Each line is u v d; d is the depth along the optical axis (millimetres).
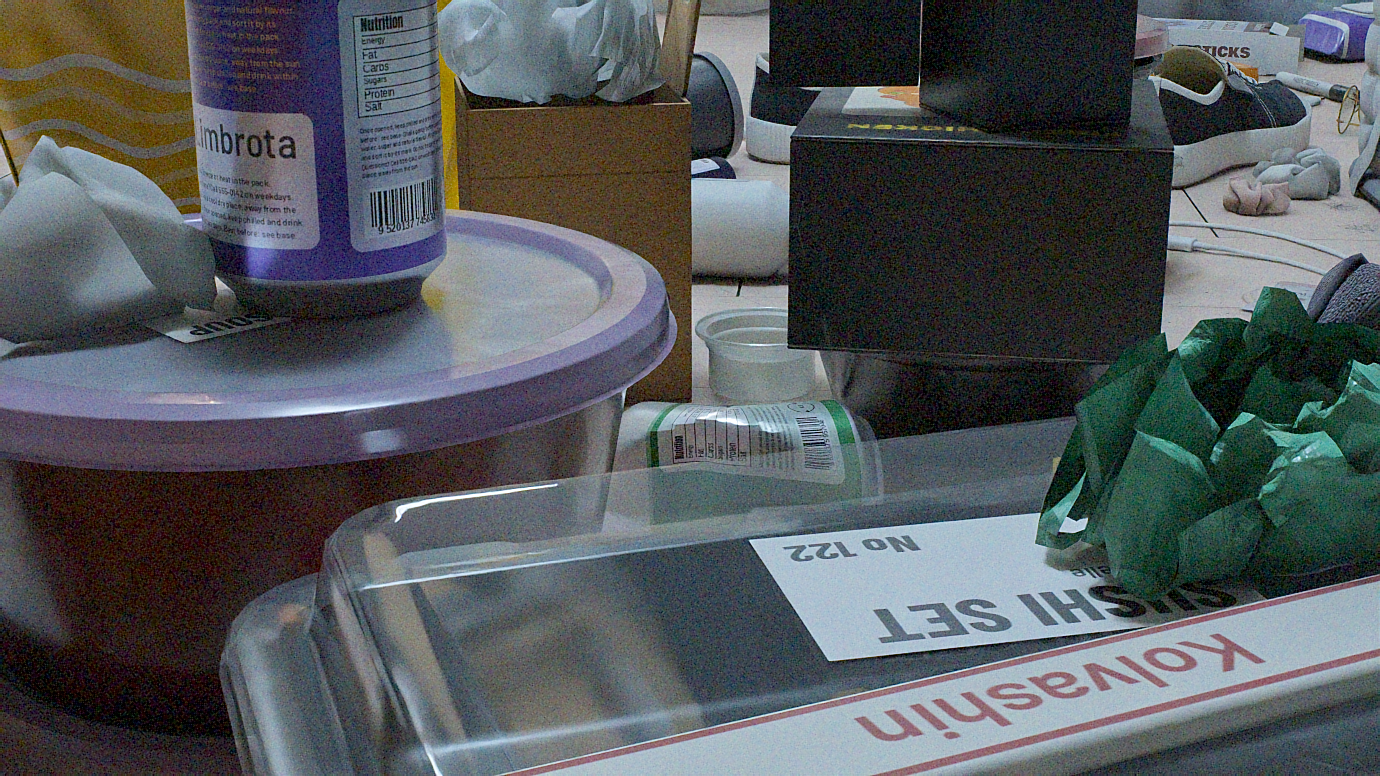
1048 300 845
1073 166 825
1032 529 315
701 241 1222
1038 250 839
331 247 497
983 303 850
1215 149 1533
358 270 501
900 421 907
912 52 900
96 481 444
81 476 445
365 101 489
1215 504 287
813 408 791
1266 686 247
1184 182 1501
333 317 511
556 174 957
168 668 467
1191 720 241
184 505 443
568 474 494
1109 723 238
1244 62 2039
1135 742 238
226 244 504
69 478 446
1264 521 288
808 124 867
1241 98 1560
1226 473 289
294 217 493
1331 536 287
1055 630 278
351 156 491
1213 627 264
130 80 1147
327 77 483
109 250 487
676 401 1005
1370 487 288
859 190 845
